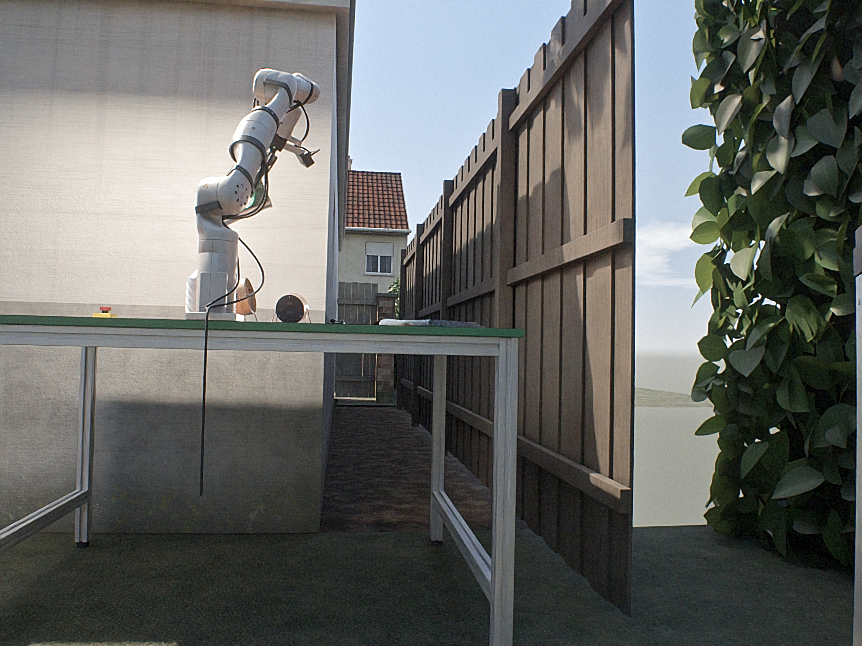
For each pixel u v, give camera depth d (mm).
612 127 2048
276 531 2777
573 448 2300
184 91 2810
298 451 2806
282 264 2834
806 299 2514
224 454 2762
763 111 2769
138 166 2768
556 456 2380
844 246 2403
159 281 2759
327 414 4225
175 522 2721
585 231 2271
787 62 2608
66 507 2308
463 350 1569
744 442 2900
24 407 2657
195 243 2787
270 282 2823
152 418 2728
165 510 2717
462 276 4530
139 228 2757
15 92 2710
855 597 629
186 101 2809
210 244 1517
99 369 2707
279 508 2783
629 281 1918
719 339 2937
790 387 2522
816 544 2580
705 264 3045
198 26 2831
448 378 4927
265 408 2795
